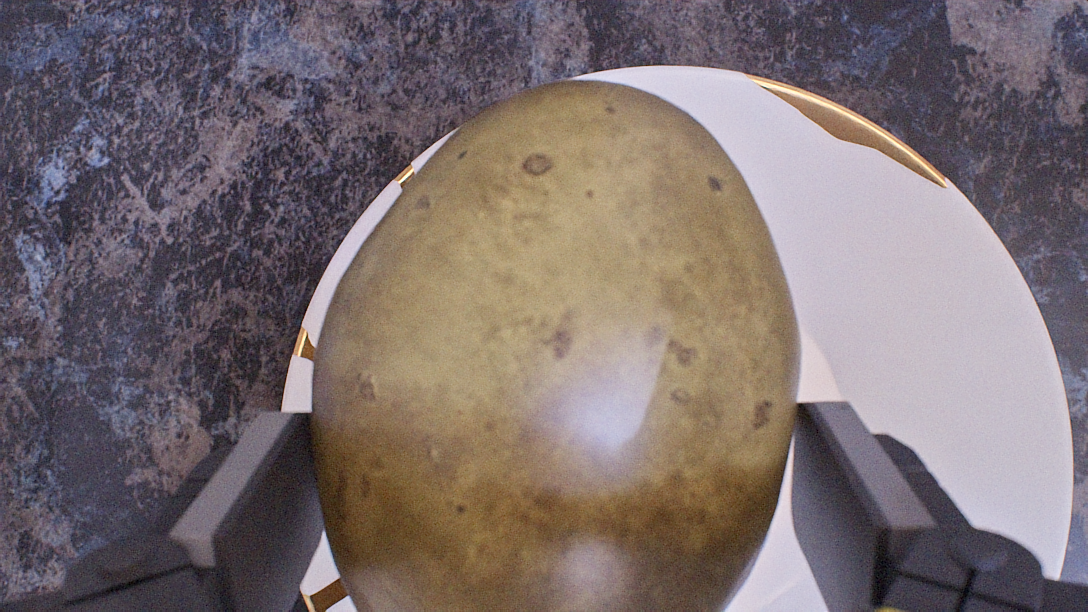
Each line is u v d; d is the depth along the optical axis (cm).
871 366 25.7
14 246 28.5
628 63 28.1
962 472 24.8
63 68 29.1
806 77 27.7
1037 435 24.1
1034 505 23.9
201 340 27.8
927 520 10.1
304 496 13.4
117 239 28.3
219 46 28.9
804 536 13.3
